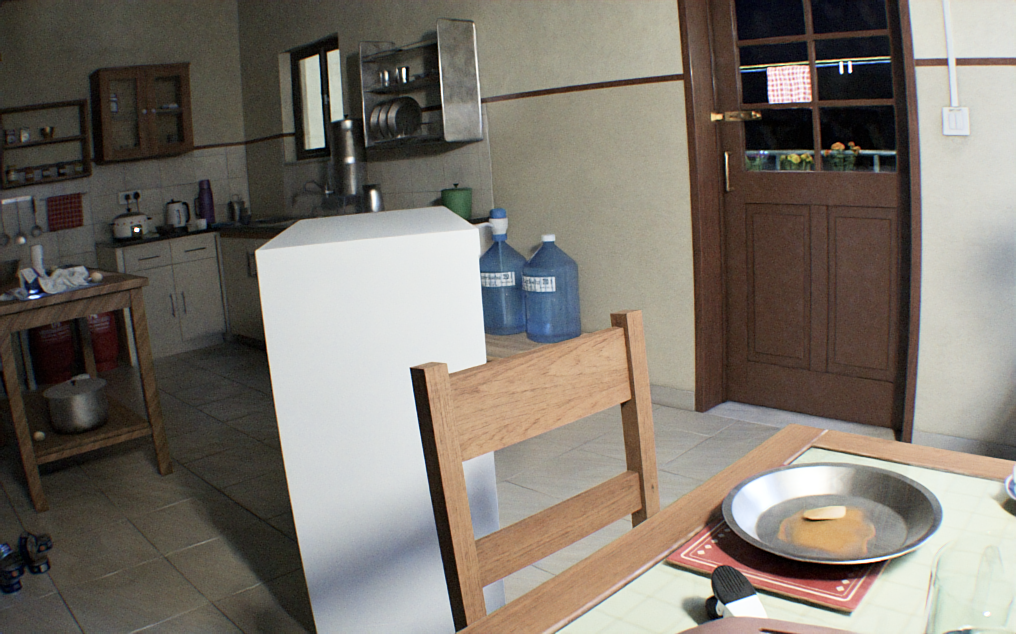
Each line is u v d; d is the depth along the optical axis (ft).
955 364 8.510
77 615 6.499
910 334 8.883
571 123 12.181
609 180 11.877
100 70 16.038
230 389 14.398
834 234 10.081
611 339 3.872
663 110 10.926
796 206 10.420
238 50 19.603
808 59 9.782
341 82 16.410
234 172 19.988
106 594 6.942
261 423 12.314
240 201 19.338
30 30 15.443
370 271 5.692
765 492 2.970
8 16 14.961
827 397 10.550
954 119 7.915
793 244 10.545
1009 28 7.177
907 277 9.378
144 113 16.962
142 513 8.924
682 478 9.208
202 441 11.544
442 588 6.255
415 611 6.259
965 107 7.801
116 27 17.054
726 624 1.650
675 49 10.557
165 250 17.089
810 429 3.744
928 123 8.212
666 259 11.412
